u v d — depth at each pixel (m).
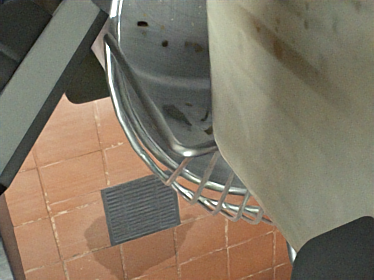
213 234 1.839
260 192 0.314
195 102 0.835
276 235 1.944
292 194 0.278
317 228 0.263
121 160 1.574
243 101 0.303
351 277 0.112
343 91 0.214
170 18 0.808
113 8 0.507
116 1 0.504
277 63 0.256
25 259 1.627
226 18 0.294
